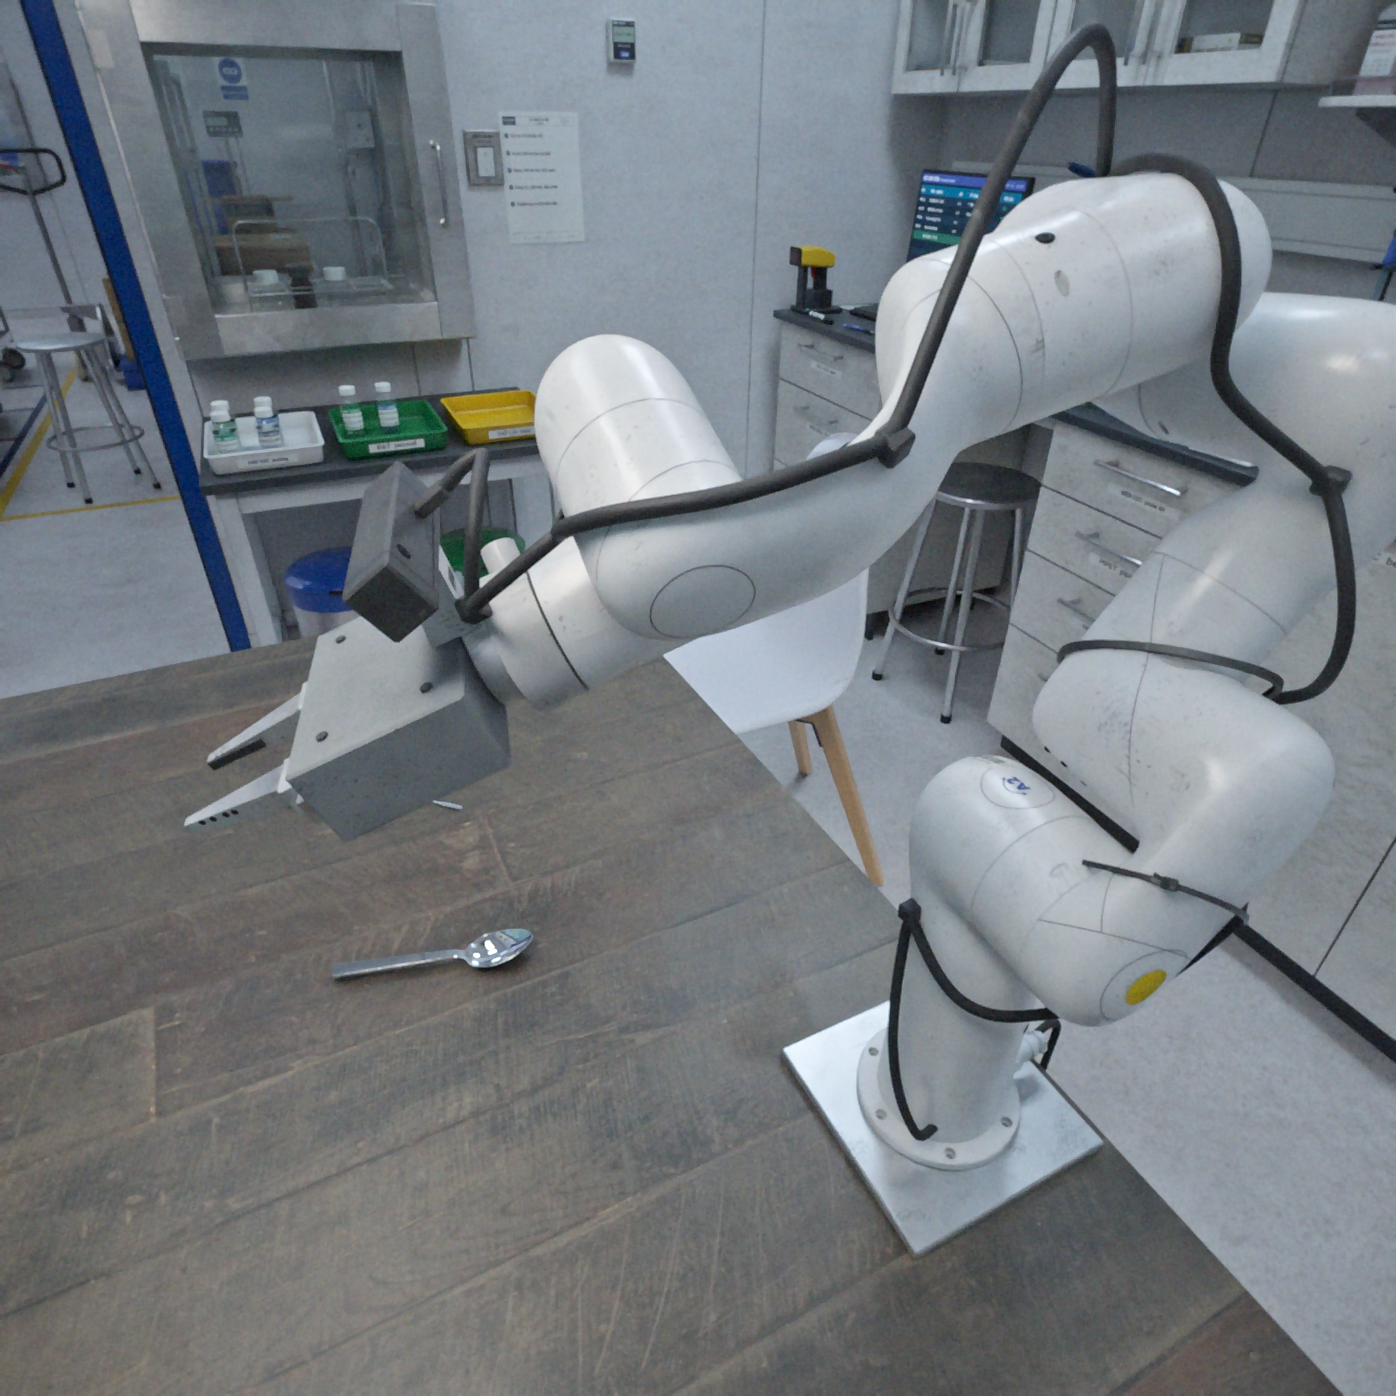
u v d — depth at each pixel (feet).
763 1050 2.450
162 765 3.499
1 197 21.342
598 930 2.808
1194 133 6.767
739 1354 1.845
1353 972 4.979
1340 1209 4.419
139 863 3.039
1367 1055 5.155
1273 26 5.198
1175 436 1.663
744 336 9.106
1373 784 4.650
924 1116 2.133
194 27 5.790
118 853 3.079
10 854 3.070
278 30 5.969
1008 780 1.750
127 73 5.768
